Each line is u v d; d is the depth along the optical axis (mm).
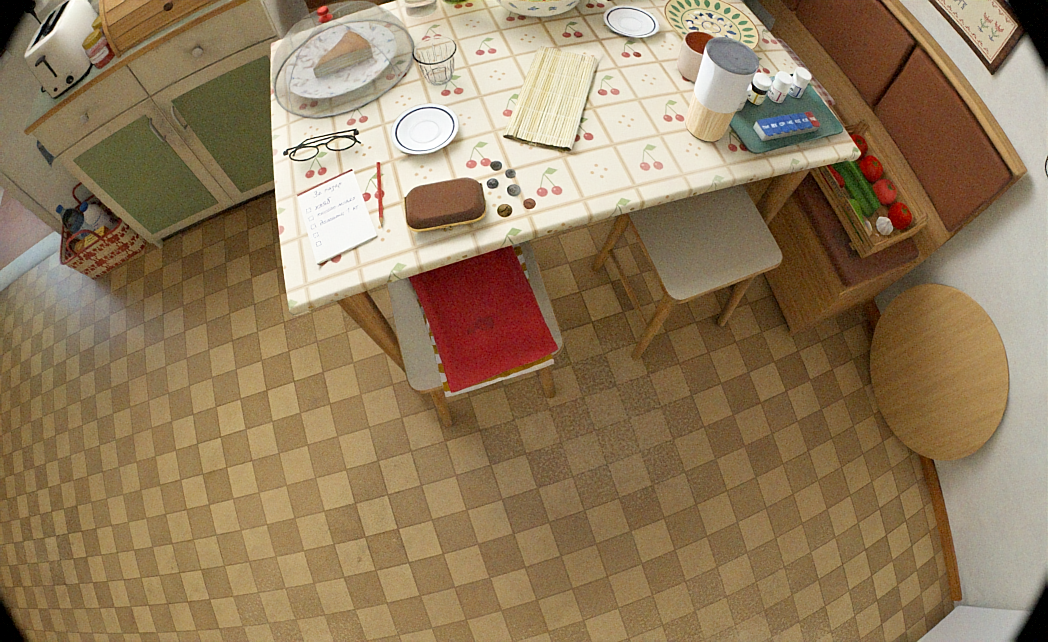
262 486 1388
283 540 1336
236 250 1646
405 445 1430
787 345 1503
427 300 1037
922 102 931
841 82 1242
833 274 1142
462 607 1280
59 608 1185
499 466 1409
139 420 1449
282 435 1439
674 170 829
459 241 790
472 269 1081
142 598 1243
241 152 1412
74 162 1078
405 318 1071
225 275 1615
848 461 1376
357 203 812
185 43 965
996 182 781
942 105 867
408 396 1475
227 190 1540
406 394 1477
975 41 707
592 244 1621
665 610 1263
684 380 1477
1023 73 610
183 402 1471
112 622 1198
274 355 1520
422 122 863
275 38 1091
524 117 857
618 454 1413
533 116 859
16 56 839
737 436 1418
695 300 1556
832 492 1348
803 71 837
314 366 1507
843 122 1312
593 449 1419
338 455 1421
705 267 1099
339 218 803
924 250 1149
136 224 1461
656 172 828
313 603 1276
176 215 1523
